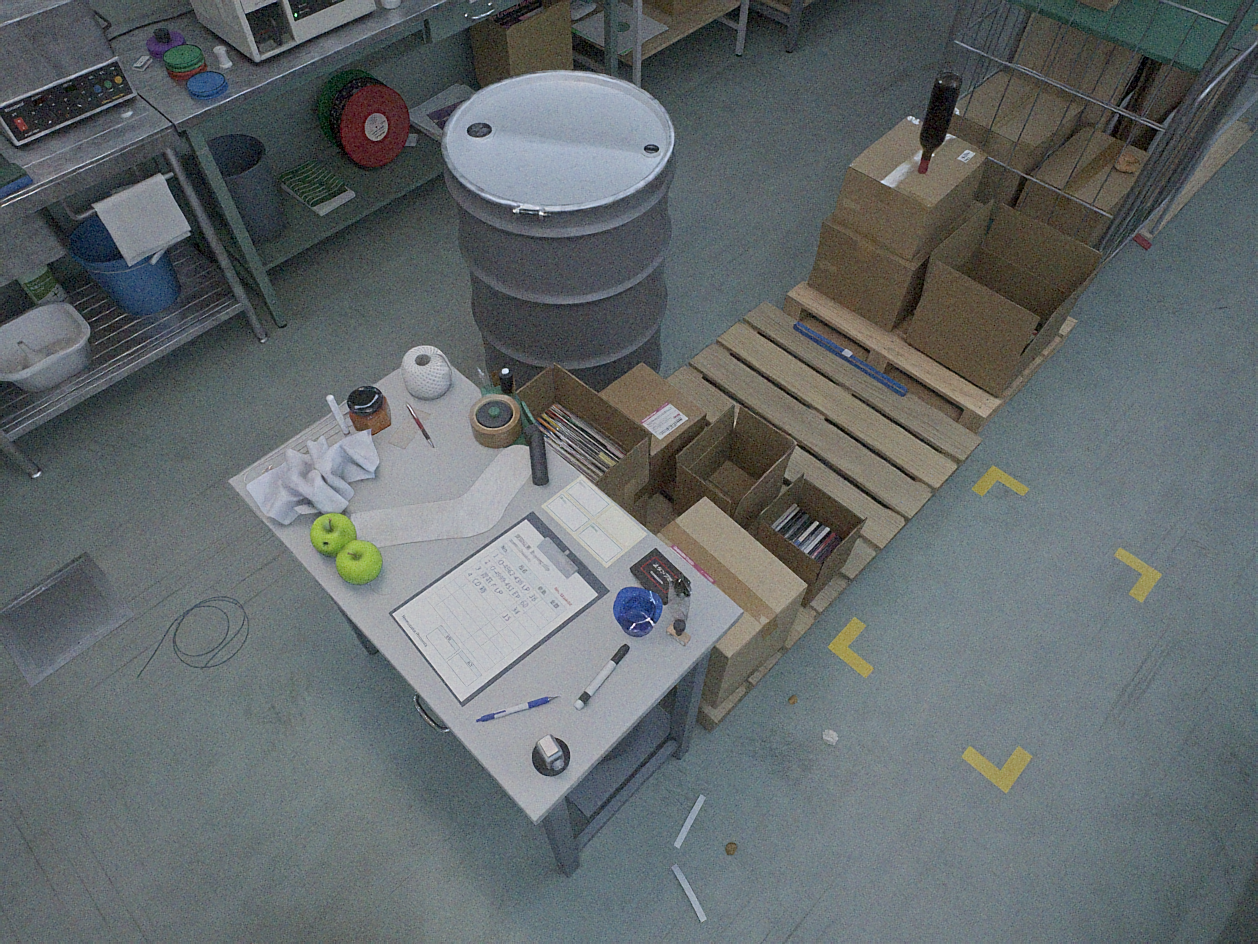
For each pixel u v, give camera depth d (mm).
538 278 2285
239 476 1645
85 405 2842
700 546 2012
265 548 2529
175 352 2979
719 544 2017
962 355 2699
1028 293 2801
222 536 2553
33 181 2164
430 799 2119
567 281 2287
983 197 3052
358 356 2967
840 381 2762
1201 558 2506
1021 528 2565
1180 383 2891
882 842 2061
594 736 1356
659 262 2425
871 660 2326
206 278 2897
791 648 2346
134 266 2627
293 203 3193
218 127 3022
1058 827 2080
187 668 2316
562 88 2420
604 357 2565
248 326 3050
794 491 2265
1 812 2105
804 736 2207
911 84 3925
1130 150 2949
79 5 2136
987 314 2528
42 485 2659
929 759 2173
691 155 3623
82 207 2851
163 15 2630
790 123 3753
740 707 2251
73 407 2838
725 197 3462
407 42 3367
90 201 2858
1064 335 2858
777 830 2076
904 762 2169
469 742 1351
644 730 2055
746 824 2084
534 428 1657
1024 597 2434
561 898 1991
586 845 2057
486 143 2272
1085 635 2367
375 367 2938
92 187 2836
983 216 2697
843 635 2367
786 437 2297
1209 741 2200
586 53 4081
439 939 1944
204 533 2559
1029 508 2606
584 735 1357
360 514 1591
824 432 2641
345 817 2095
